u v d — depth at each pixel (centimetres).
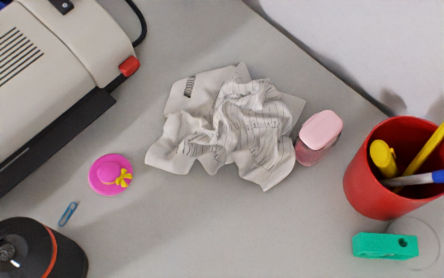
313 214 52.6
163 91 57.9
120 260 50.9
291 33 61.2
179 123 54.1
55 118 52.7
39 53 49.5
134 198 53.2
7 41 50.0
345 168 54.5
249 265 50.7
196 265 50.7
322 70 58.9
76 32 50.3
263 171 50.9
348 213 52.7
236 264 50.7
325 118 49.9
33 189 53.6
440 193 44.0
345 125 56.3
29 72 48.9
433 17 43.0
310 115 56.8
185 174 54.2
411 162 47.6
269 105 52.3
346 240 51.7
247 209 52.8
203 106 56.5
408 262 50.9
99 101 54.1
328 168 54.5
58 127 53.0
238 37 60.5
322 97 57.6
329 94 57.7
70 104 52.9
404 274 50.5
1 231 39.7
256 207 52.9
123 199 53.2
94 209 52.8
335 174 54.2
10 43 49.9
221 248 51.3
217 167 53.7
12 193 53.5
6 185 50.8
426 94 50.9
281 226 52.1
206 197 53.3
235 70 55.7
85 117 53.4
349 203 53.1
